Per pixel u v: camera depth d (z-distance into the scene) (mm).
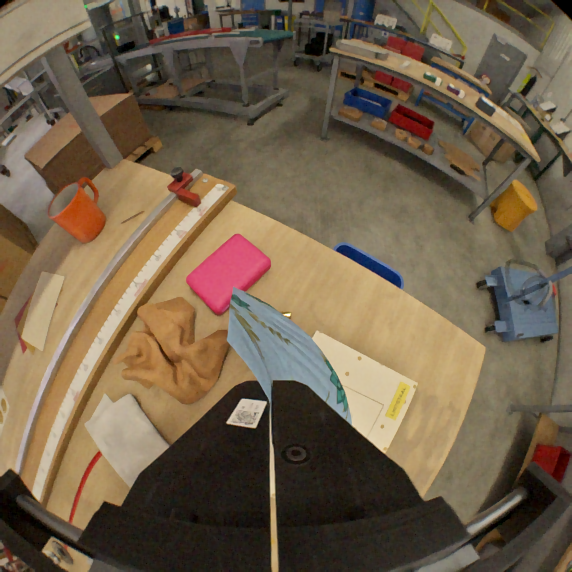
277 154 1646
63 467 204
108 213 360
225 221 347
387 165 1648
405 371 274
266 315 197
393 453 237
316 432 63
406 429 248
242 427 66
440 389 264
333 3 2108
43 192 1658
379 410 218
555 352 1098
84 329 266
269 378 96
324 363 197
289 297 307
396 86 2086
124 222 351
